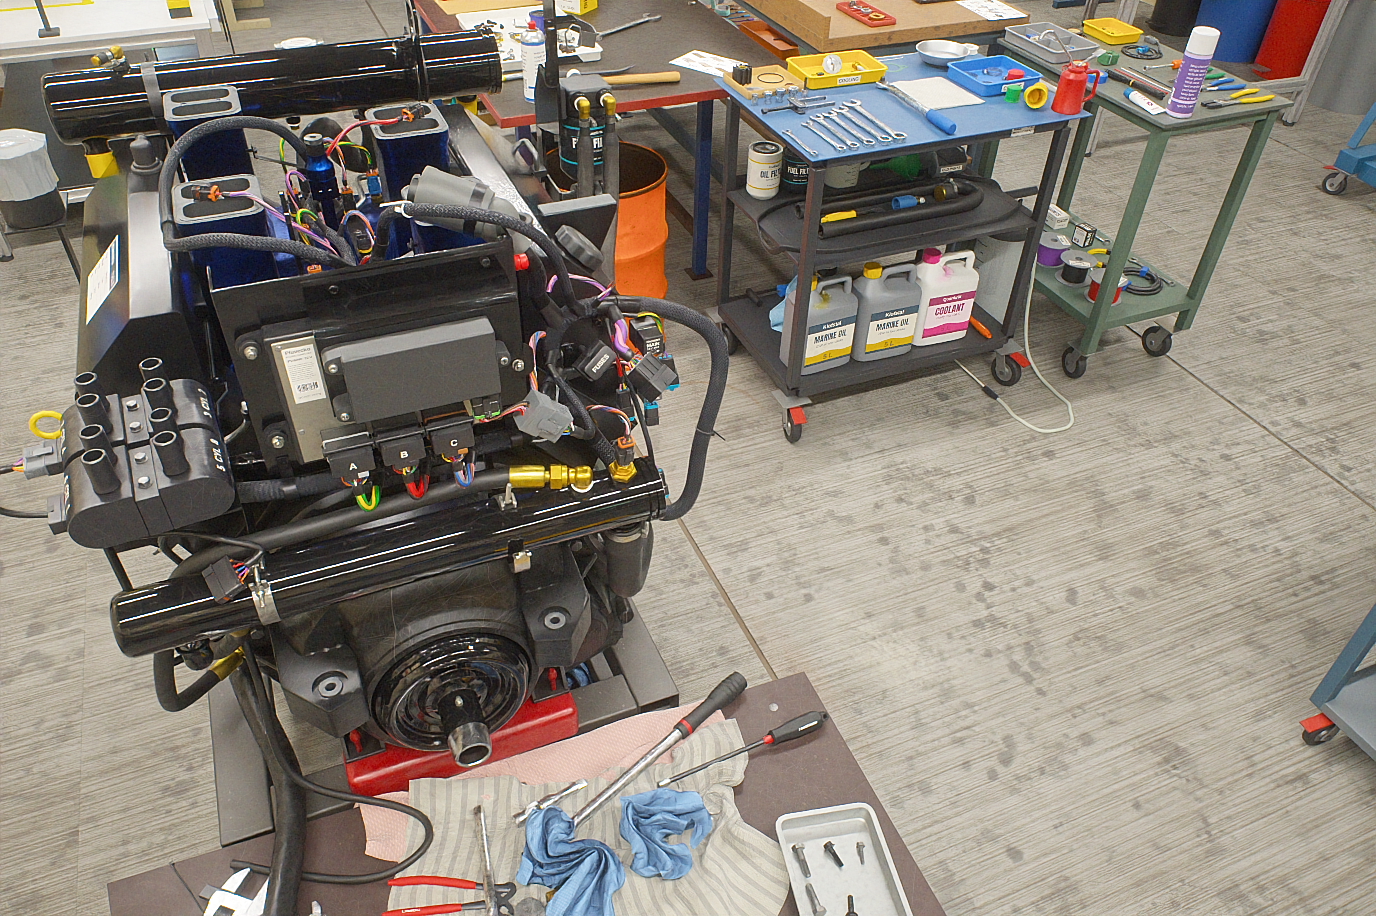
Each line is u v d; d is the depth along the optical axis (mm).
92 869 1891
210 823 1967
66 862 1900
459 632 1329
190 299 1320
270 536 1117
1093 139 4433
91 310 1302
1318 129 4781
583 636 1419
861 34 2895
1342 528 2679
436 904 1398
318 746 2104
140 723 2136
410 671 1310
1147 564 2562
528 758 1572
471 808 1504
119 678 2223
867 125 2513
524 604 1400
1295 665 2325
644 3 3400
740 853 1458
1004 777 2084
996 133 2551
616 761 1575
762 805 1525
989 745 2142
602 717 1641
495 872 1430
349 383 993
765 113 2544
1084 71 2574
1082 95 2577
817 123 2515
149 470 1034
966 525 2656
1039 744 2147
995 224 2784
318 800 1516
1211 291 3608
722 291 3115
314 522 1127
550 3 1539
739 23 4259
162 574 2460
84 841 1933
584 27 1617
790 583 2484
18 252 3629
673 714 1633
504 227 1081
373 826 1484
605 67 2925
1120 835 1991
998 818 2013
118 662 2256
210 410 1126
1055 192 4196
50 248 3656
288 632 1334
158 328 1196
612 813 1488
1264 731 2185
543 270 1194
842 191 2908
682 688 2237
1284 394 3138
